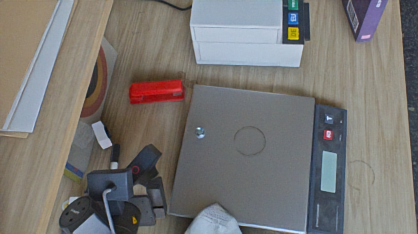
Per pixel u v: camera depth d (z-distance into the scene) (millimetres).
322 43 1116
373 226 907
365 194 938
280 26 952
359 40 1104
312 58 1097
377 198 933
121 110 1055
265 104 995
